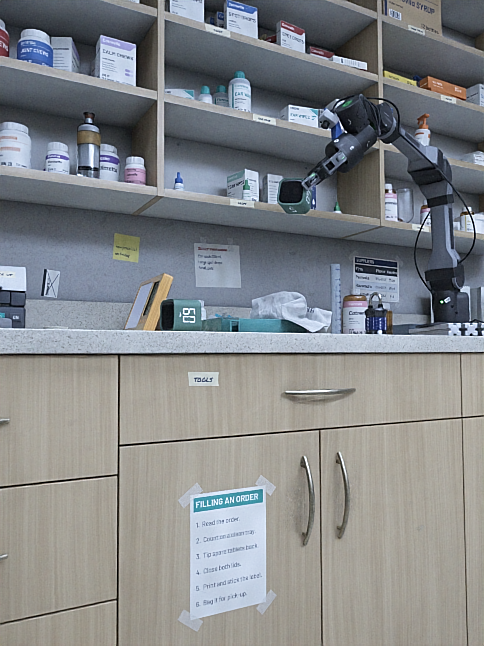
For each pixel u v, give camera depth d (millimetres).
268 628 1030
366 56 1791
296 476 1074
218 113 1472
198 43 1521
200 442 983
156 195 1379
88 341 887
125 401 924
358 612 1128
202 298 1664
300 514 1074
